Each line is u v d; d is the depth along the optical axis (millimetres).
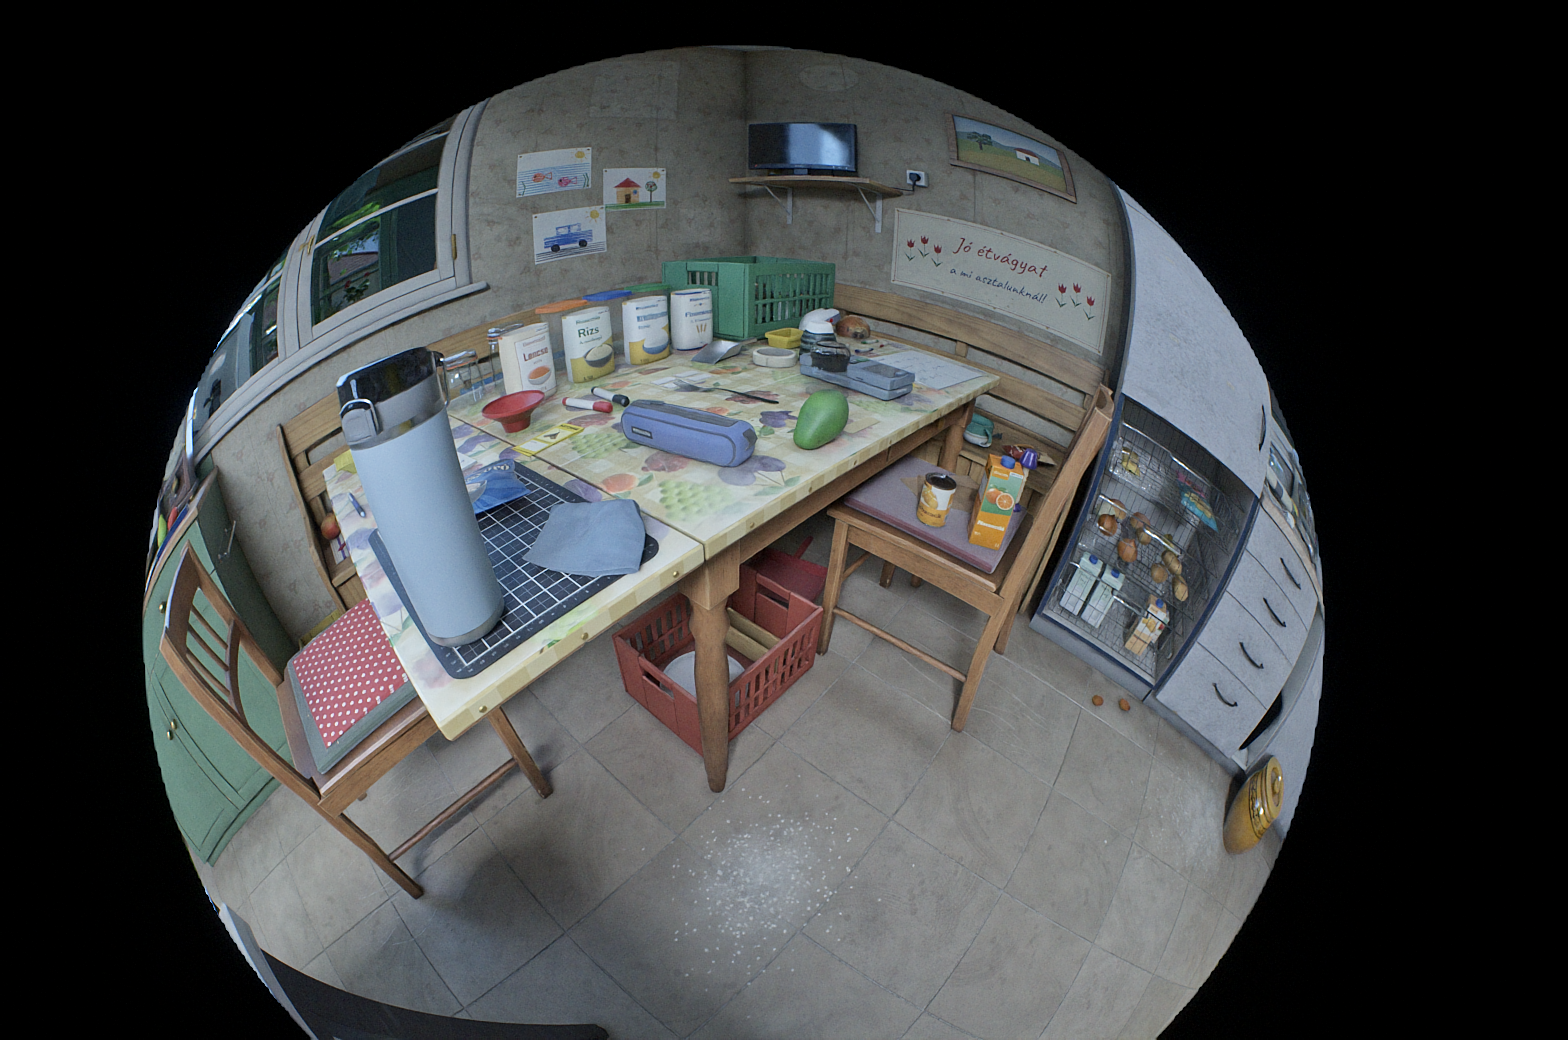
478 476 554
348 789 613
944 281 1371
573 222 1195
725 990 781
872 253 1475
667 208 1401
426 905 841
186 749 545
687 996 769
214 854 636
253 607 857
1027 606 1541
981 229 1112
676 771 1137
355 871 856
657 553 484
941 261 1319
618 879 946
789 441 667
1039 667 1349
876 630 1210
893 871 955
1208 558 930
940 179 1043
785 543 1747
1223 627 830
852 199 1337
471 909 857
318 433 946
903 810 1058
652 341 933
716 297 1045
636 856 986
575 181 1065
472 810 1032
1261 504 566
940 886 919
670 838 1019
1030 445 1449
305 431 903
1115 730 1169
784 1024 724
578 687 1304
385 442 247
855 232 1448
